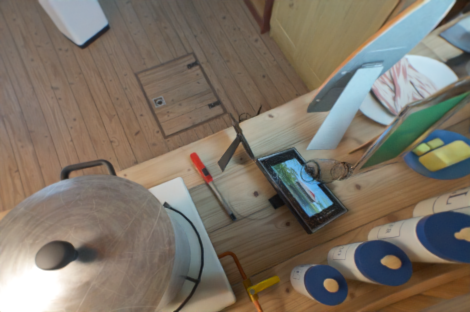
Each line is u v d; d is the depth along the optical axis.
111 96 1.749
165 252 0.215
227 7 2.000
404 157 0.496
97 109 1.713
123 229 0.217
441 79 0.556
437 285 0.382
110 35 1.945
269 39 1.871
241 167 0.527
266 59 1.809
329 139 0.501
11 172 1.553
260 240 0.464
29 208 0.234
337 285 0.333
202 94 1.729
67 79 1.810
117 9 2.031
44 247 0.186
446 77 0.554
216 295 0.360
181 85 1.764
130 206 0.228
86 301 0.196
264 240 0.464
